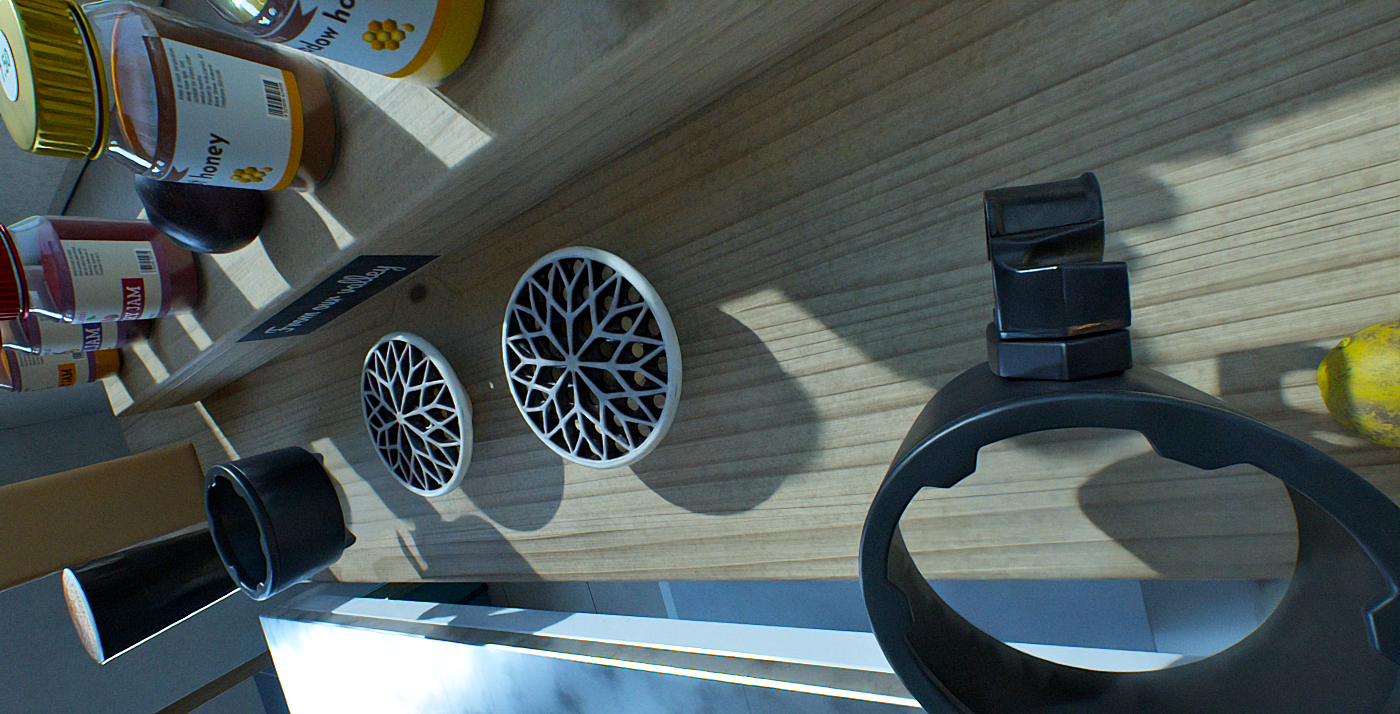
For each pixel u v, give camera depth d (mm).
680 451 274
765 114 220
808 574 249
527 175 245
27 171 540
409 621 403
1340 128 142
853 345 219
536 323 310
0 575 505
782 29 186
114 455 1271
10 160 517
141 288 338
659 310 224
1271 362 157
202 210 266
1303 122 145
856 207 208
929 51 186
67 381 468
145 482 603
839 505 235
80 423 1237
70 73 178
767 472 250
